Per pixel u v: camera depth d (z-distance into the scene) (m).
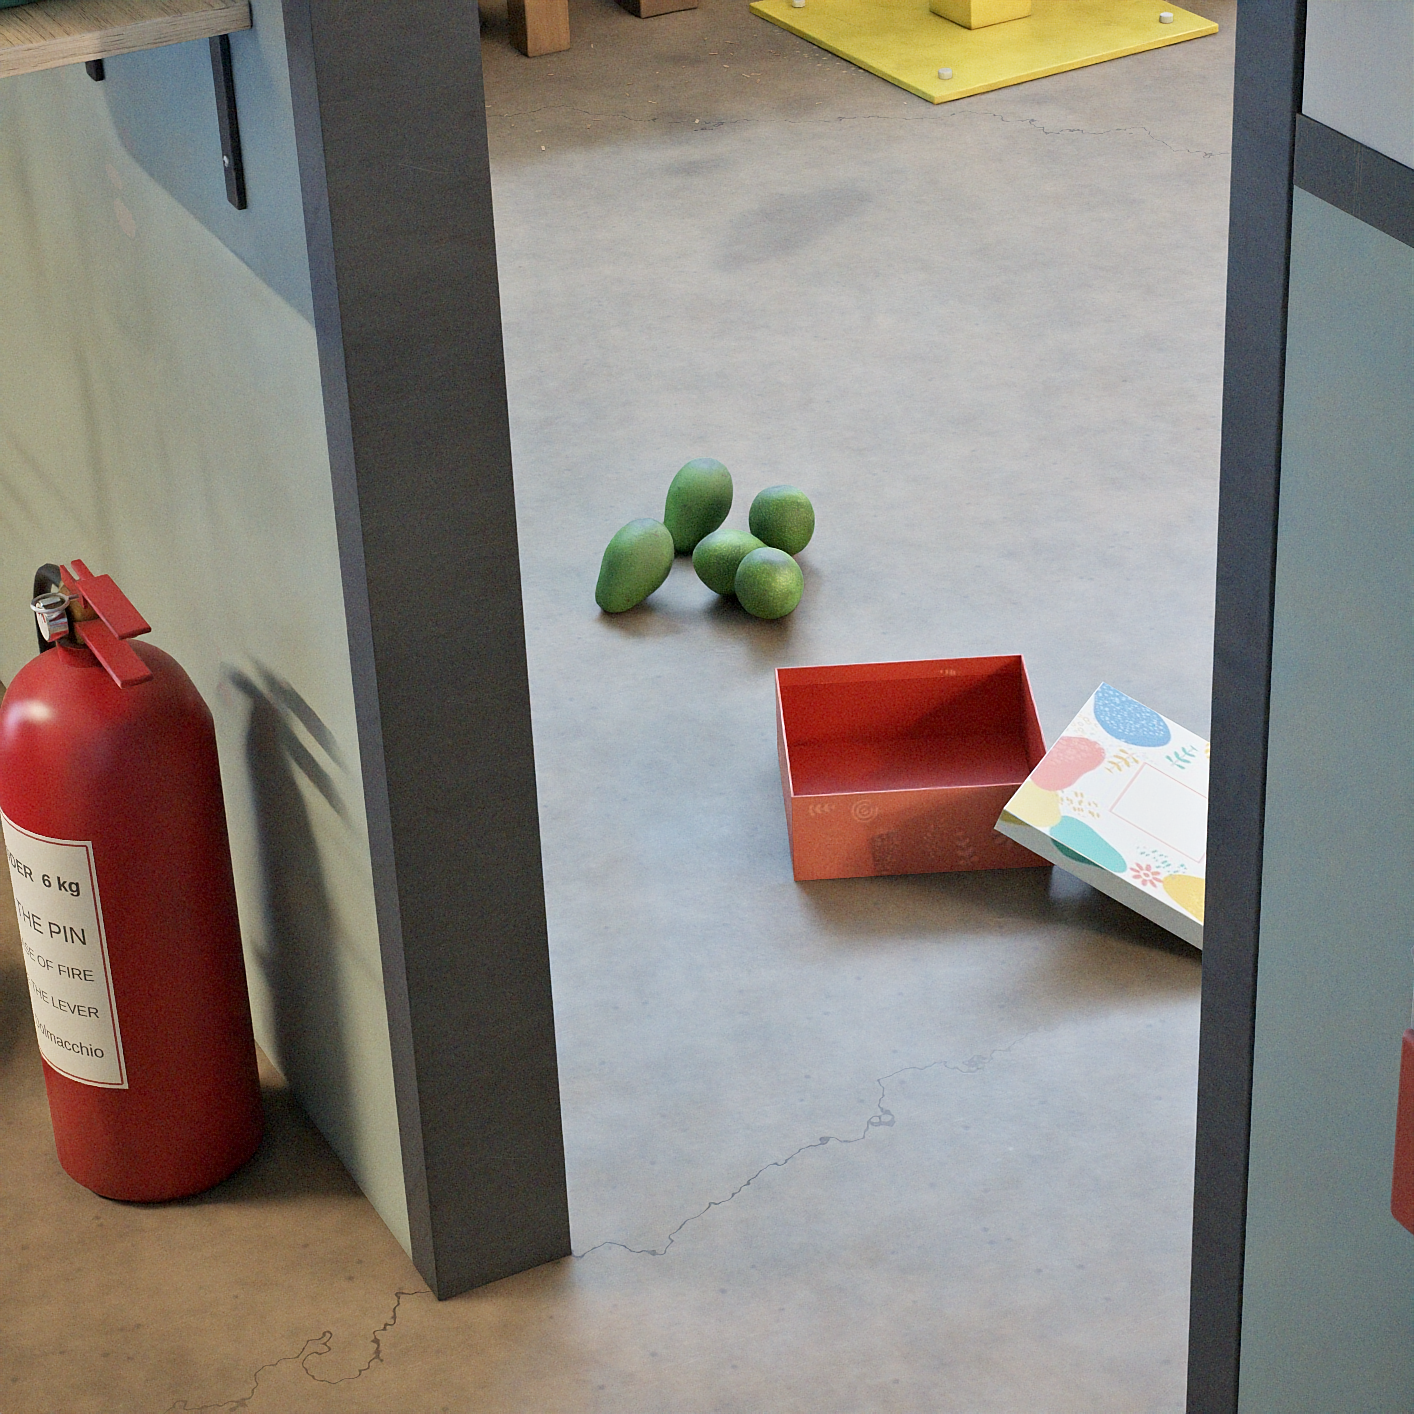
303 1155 2.630
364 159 2.063
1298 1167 1.337
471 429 2.177
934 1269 2.485
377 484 2.163
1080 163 4.310
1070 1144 2.604
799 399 3.751
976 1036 2.728
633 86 4.611
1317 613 1.224
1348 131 1.134
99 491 2.752
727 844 2.985
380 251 2.094
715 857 2.967
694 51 4.720
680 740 3.139
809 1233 2.525
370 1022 2.450
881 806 2.898
